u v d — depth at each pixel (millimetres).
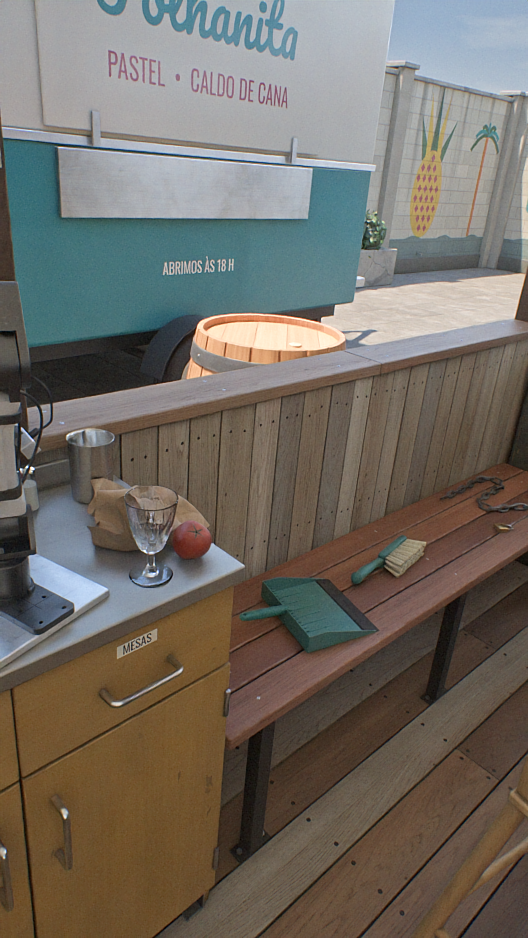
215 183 3701
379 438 2082
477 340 2274
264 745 1430
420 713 2036
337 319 7202
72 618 915
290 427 1758
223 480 1654
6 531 880
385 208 9868
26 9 2749
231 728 1339
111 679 972
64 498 1232
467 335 2335
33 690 876
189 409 1464
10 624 881
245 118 3703
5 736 872
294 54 3797
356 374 1843
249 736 1357
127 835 1141
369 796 1744
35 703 887
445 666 2029
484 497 2365
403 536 2002
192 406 1467
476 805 1749
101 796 1054
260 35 3586
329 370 1796
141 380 4745
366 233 9074
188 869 1327
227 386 1599
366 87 4354
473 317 7904
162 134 3363
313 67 3934
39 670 855
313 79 3966
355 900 1498
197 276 3876
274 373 1729
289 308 4563
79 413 1359
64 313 3339
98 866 1116
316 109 4067
